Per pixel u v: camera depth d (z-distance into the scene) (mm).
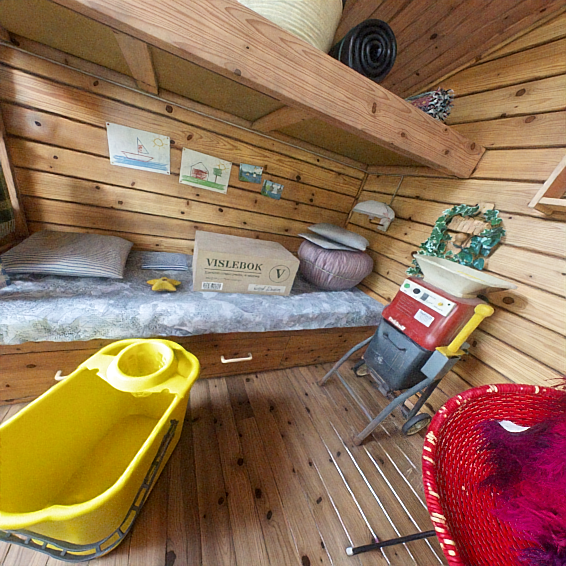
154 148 1228
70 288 911
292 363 1445
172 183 1343
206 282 1117
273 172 1512
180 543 679
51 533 490
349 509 851
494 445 707
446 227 1240
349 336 1517
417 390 1010
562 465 657
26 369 858
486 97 1109
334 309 1306
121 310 864
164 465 821
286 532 754
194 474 839
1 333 735
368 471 990
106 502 444
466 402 758
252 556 689
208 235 1270
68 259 948
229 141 1335
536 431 682
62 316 787
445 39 1079
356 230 1834
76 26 700
